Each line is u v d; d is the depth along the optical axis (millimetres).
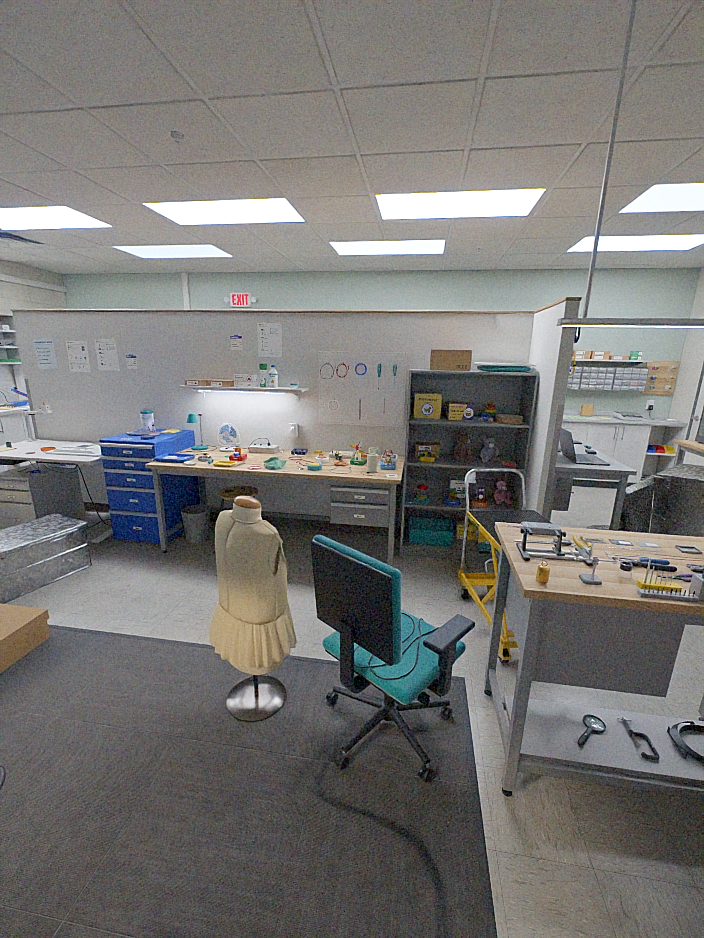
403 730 1735
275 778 1619
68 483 3914
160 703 1956
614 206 3086
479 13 1394
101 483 4191
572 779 1511
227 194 3009
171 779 1607
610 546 1649
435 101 1875
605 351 5201
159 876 1308
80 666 2176
